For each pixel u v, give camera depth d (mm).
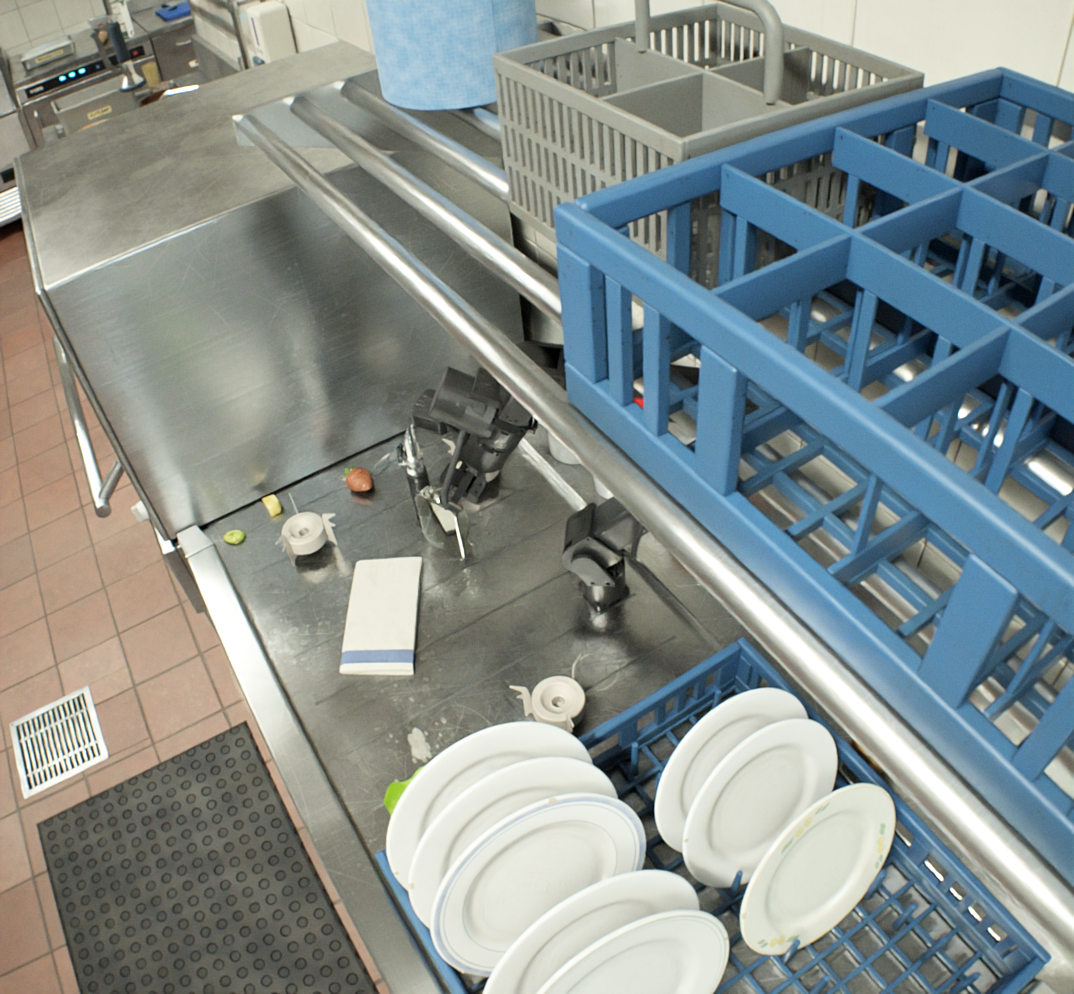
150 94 2947
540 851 804
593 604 1207
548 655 1160
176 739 2091
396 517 1369
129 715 2152
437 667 1163
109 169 1295
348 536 1350
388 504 1391
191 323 1177
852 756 901
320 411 1387
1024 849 301
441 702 1123
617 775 1025
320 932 1711
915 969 799
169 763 2036
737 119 567
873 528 981
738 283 376
